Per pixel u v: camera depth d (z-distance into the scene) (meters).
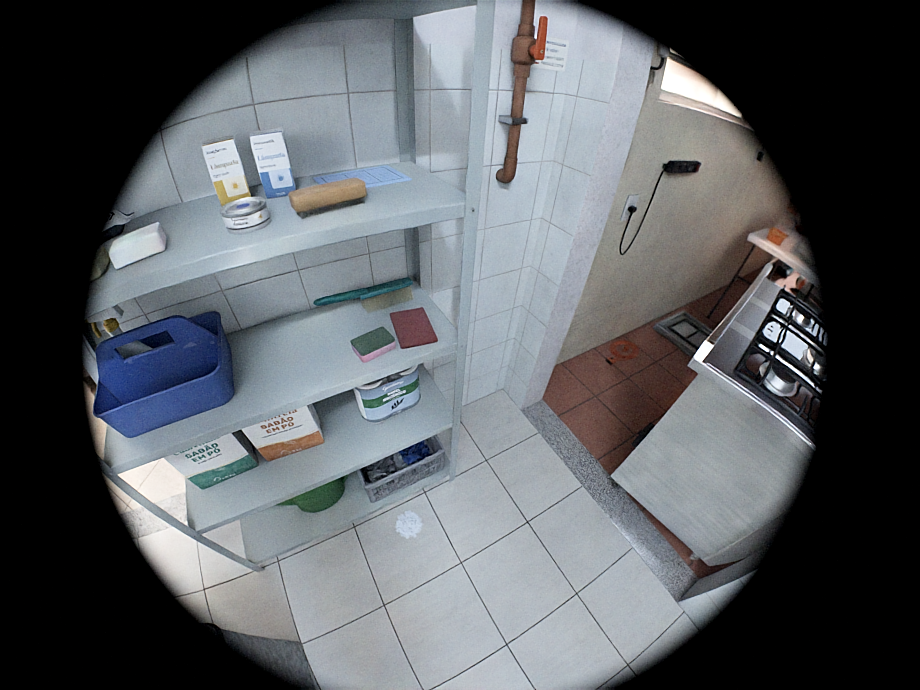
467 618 1.088
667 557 1.231
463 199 0.602
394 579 1.174
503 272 1.250
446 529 1.318
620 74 0.732
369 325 0.882
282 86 0.573
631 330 2.293
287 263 0.824
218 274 0.749
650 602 1.111
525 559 1.241
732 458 0.886
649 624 1.052
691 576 1.167
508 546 1.277
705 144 1.350
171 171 0.562
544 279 1.259
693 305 2.573
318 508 1.225
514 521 1.350
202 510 0.850
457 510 1.377
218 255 0.439
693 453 0.997
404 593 1.140
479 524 1.337
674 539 1.286
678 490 1.101
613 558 1.240
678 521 1.151
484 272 1.200
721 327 0.885
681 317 2.394
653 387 1.913
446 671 0.962
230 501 0.879
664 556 1.235
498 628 1.067
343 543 1.257
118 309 0.565
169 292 0.709
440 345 0.836
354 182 0.540
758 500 0.848
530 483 1.473
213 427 0.634
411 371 1.012
